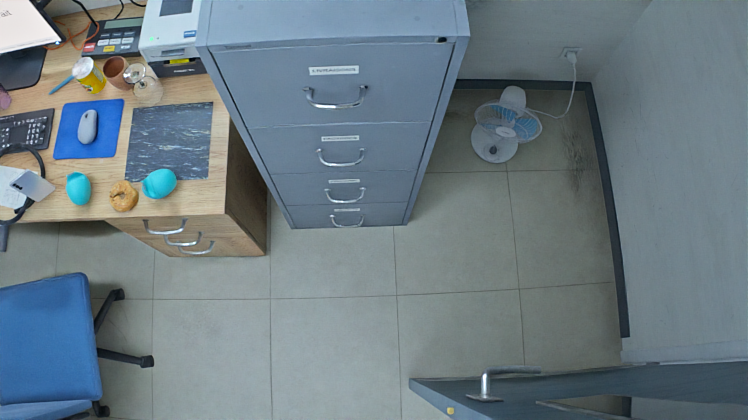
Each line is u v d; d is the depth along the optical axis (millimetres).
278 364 1961
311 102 991
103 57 1484
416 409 1917
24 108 1459
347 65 925
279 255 2076
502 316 2013
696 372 1075
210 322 2002
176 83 1473
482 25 1818
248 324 2002
